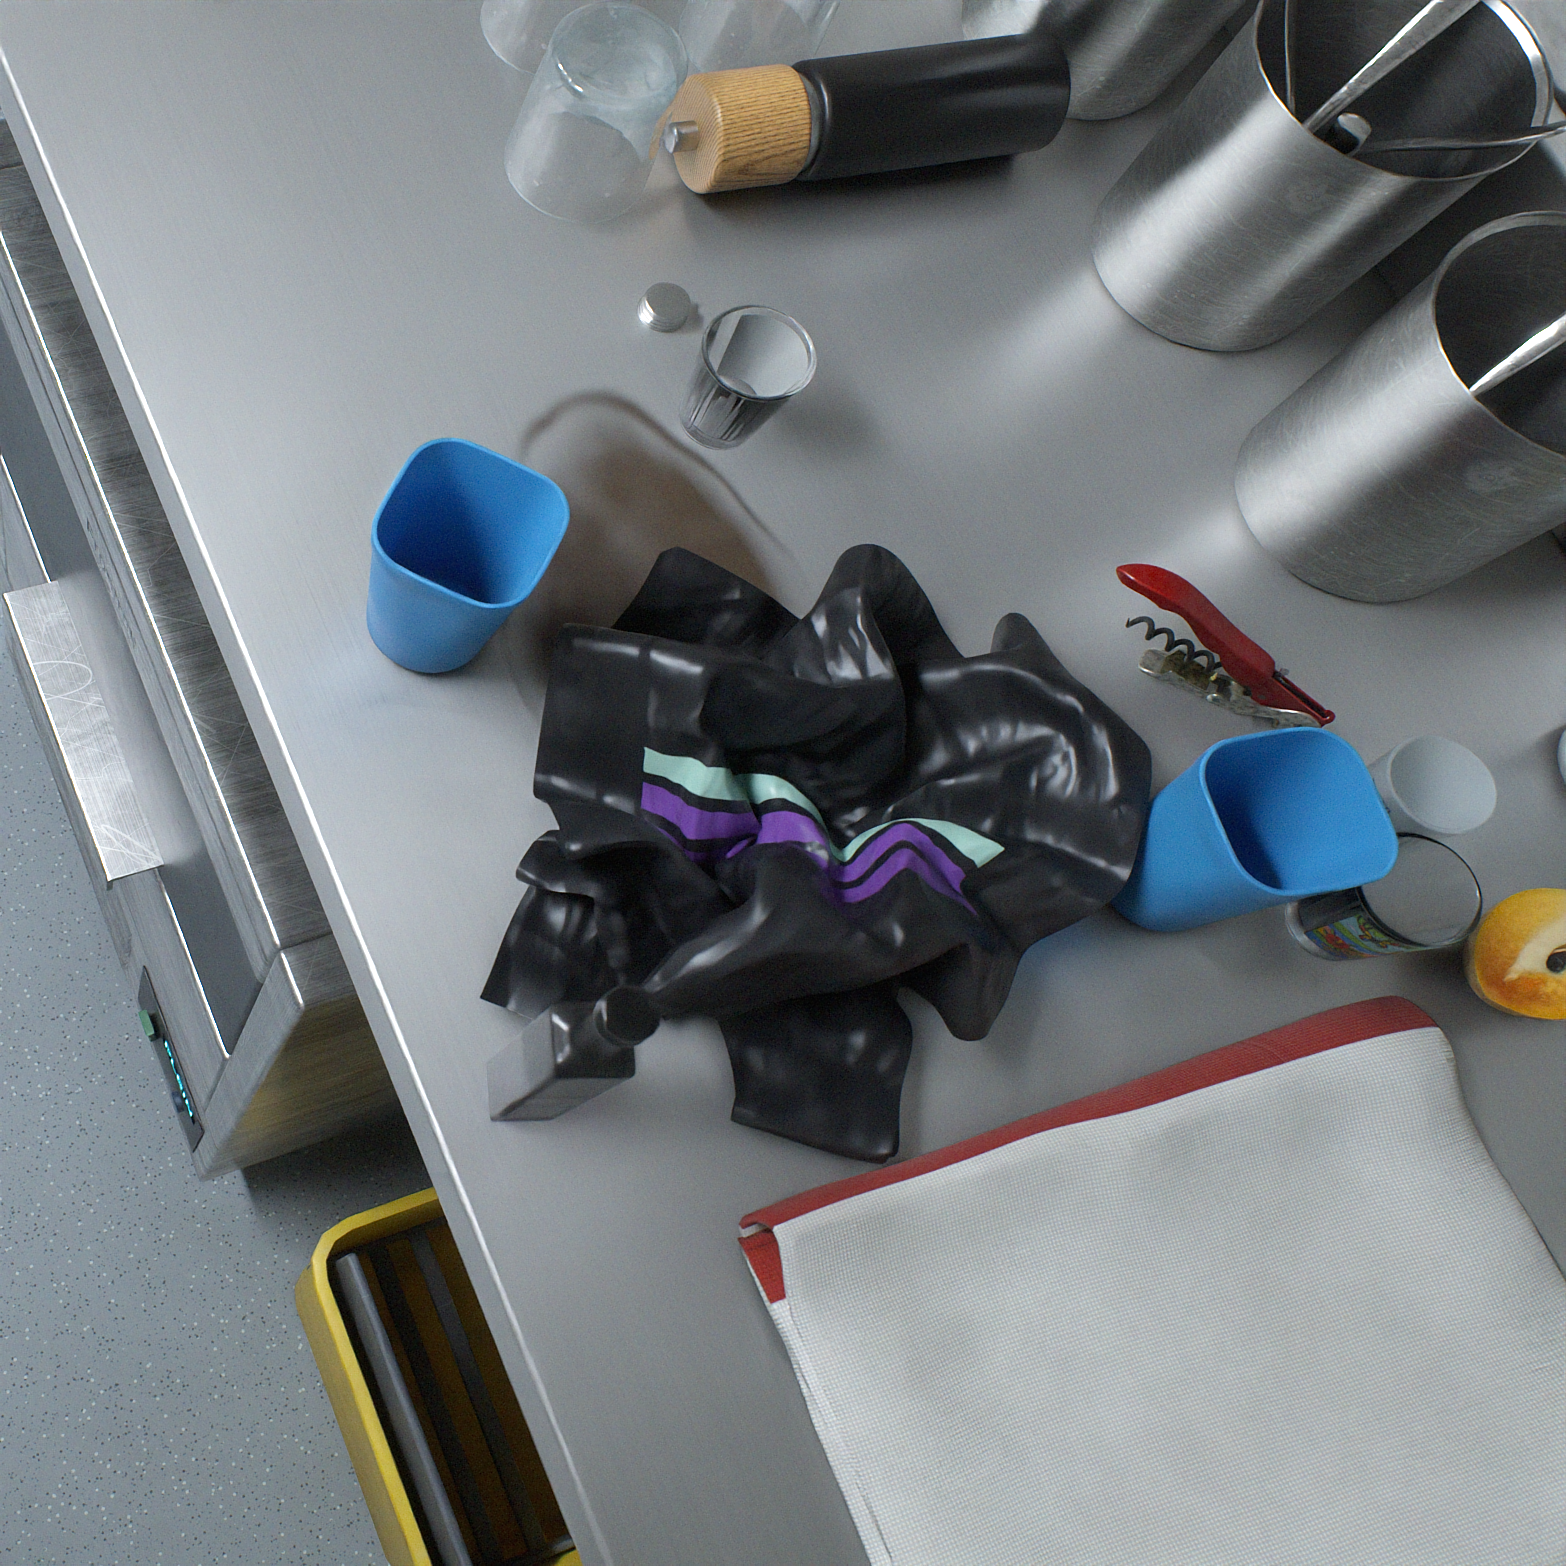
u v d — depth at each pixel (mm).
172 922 1132
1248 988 776
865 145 858
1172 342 890
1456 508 769
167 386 805
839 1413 675
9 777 1665
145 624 879
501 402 827
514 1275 692
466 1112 711
